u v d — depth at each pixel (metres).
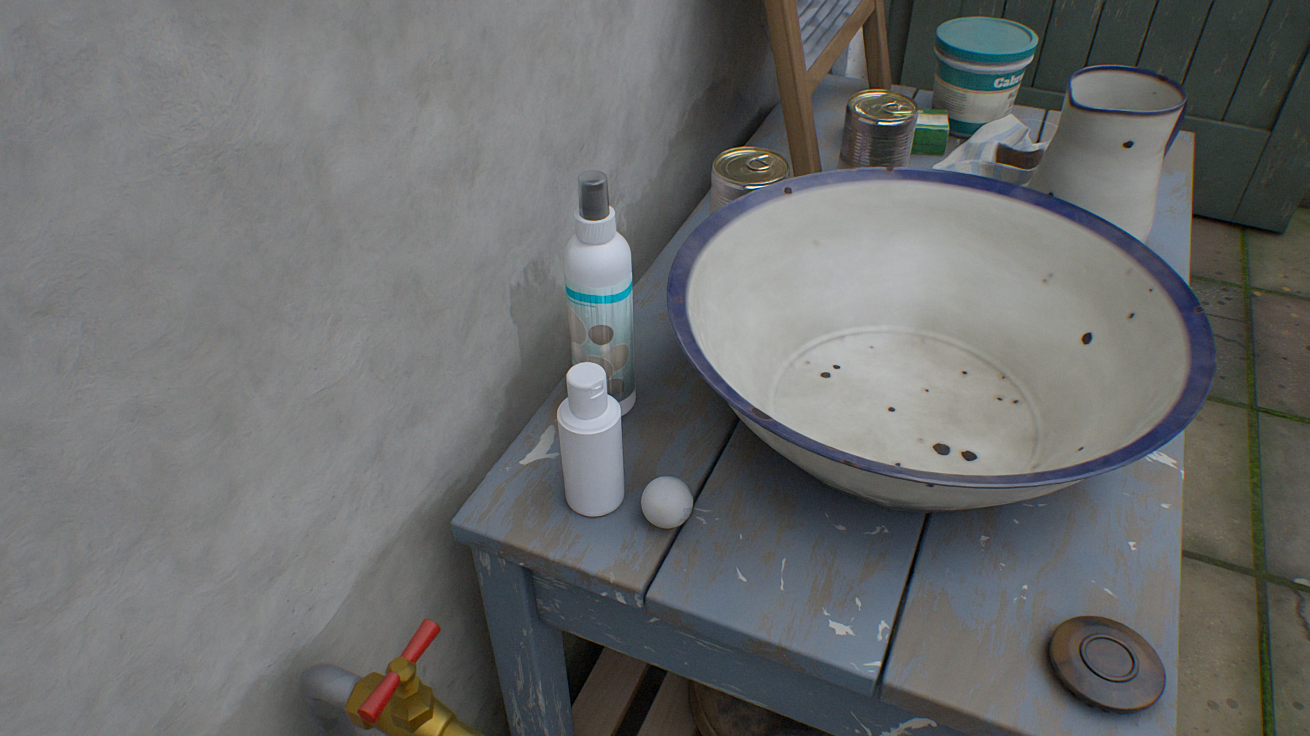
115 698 0.492
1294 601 1.388
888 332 0.867
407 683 0.547
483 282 0.727
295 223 0.523
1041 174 0.920
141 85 0.415
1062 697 0.596
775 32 0.928
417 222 0.628
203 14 0.435
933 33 2.209
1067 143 0.883
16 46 0.362
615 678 1.089
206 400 0.497
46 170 0.385
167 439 0.479
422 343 0.671
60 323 0.408
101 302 0.424
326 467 0.606
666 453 0.761
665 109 0.978
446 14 0.600
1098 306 0.773
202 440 0.501
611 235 0.692
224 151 0.466
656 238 1.051
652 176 0.992
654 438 0.774
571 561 0.680
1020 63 1.098
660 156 0.999
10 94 0.365
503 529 0.703
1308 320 1.890
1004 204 0.827
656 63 0.926
